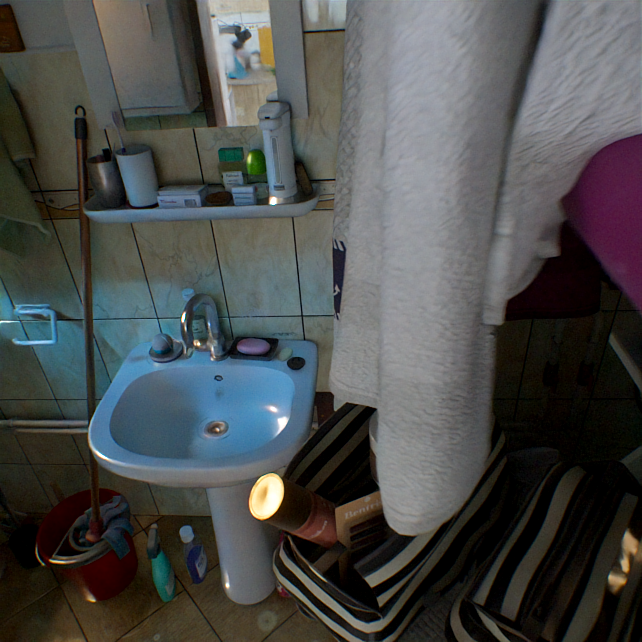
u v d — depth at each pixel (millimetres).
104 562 1642
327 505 663
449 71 158
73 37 1078
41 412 1740
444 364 214
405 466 243
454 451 244
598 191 191
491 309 216
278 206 1151
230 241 1346
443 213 179
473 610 693
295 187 1170
